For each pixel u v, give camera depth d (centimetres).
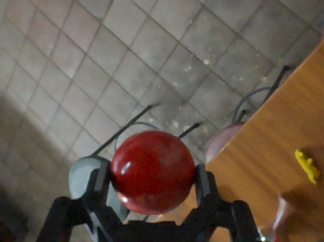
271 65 146.4
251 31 145.9
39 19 197.5
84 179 131.7
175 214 74.5
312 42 136.5
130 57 177.2
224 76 157.3
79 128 208.9
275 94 57.1
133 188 26.1
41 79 211.1
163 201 26.4
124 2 169.4
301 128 56.8
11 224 260.0
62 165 225.8
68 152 219.9
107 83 189.0
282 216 59.1
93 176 27.0
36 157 235.5
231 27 149.4
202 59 159.7
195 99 167.4
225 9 148.1
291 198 58.1
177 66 166.6
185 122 173.8
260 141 60.7
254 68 150.0
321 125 55.2
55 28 194.1
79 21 185.1
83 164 130.1
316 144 56.5
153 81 175.5
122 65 181.0
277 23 140.3
